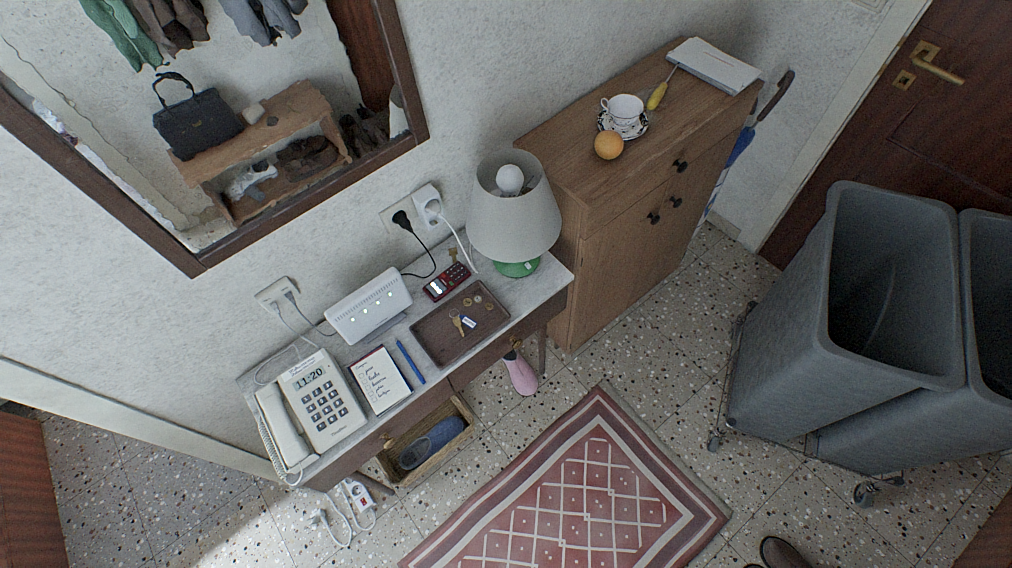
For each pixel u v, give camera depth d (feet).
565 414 6.087
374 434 3.743
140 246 2.674
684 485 5.573
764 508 5.423
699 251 7.169
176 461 6.205
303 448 3.377
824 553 5.167
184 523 5.821
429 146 3.551
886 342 4.130
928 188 4.706
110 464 6.252
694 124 3.983
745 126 5.966
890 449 4.374
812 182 5.671
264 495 5.911
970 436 3.650
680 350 6.425
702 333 6.521
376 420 3.612
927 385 3.211
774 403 4.522
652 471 5.679
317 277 3.737
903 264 4.225
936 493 5.366
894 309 4.170
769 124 5.686
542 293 4.043
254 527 5.737
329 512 5.756
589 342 6.582
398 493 5.803
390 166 3.442
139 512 5.925
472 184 4.178
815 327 3.465
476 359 4.034
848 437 4.662
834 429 4.939
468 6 2.963
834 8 4.467
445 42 3.033
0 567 4.969
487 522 5.544
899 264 4.283
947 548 5.105
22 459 5.966
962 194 4.502
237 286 3.298
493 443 6.010
